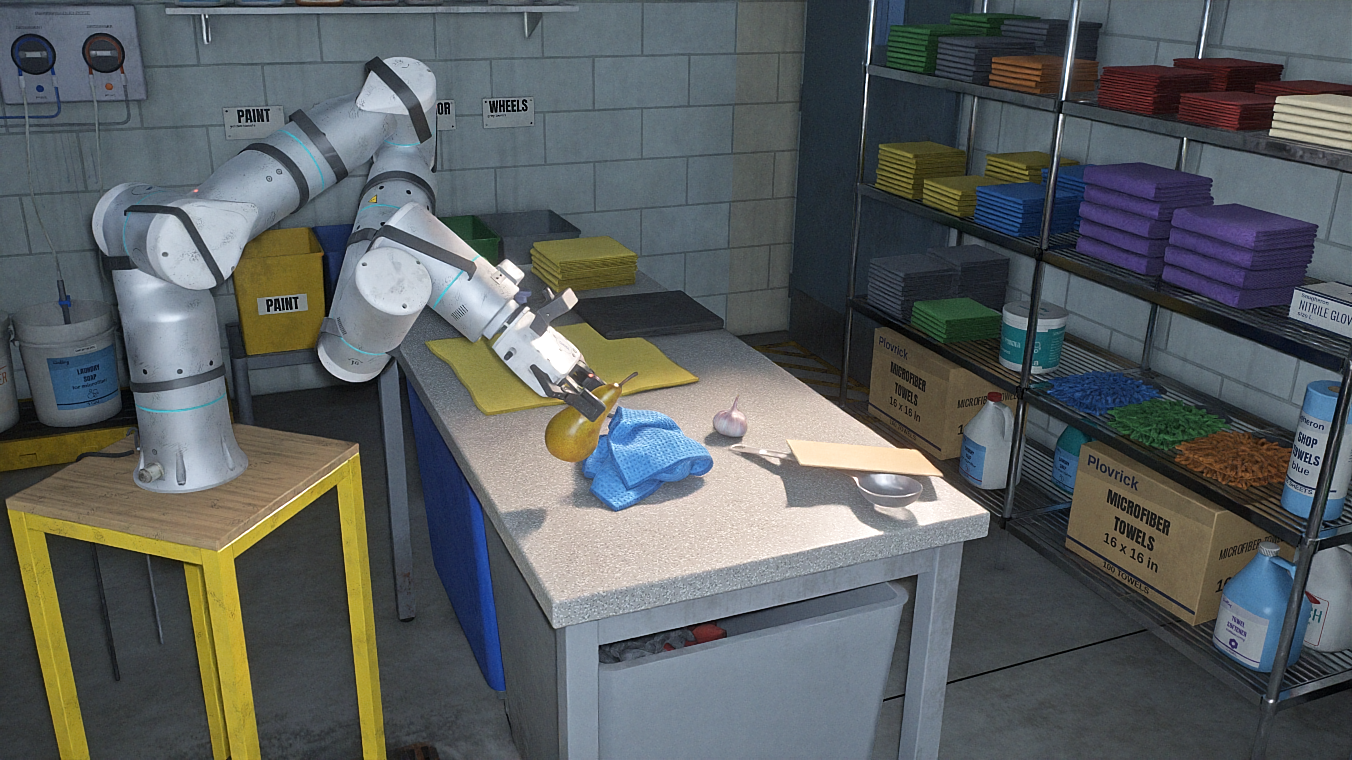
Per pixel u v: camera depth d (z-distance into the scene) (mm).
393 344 1552
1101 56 3265
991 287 3705
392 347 1560
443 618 2981
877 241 4343
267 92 4040
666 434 1705
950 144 3927
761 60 4736
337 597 3066
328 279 4017
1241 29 2832
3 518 3442
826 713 1741
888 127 4181
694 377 2092
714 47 4637
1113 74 2673
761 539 1549
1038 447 3705
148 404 1630
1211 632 2694
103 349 3824
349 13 4058
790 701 1700
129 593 3066
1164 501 2738
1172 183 2646
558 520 1589
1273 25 2749
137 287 1585
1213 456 2570
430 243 1531
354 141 1671
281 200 1606
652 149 4681
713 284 5005
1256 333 2359
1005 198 3059
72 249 3965
